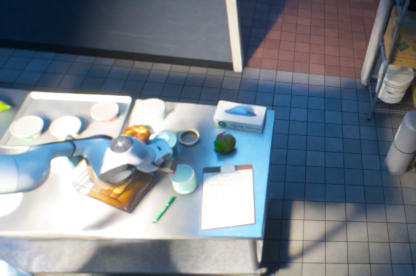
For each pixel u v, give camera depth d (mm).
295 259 2380
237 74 3301
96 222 1451
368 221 2642
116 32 2937
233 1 2754
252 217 1576
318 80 3445
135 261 1969
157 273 1969
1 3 2689
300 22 3945
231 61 3235
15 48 3012
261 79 3318
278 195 2639
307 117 3140
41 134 1628
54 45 3007
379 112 3334
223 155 1744
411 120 2482
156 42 3034
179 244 2065
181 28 2936
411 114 2517
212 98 3078
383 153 3051
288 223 2522
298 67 3504
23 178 963
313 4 4198
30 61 2969
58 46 3017
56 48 3032
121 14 2809
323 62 3615
